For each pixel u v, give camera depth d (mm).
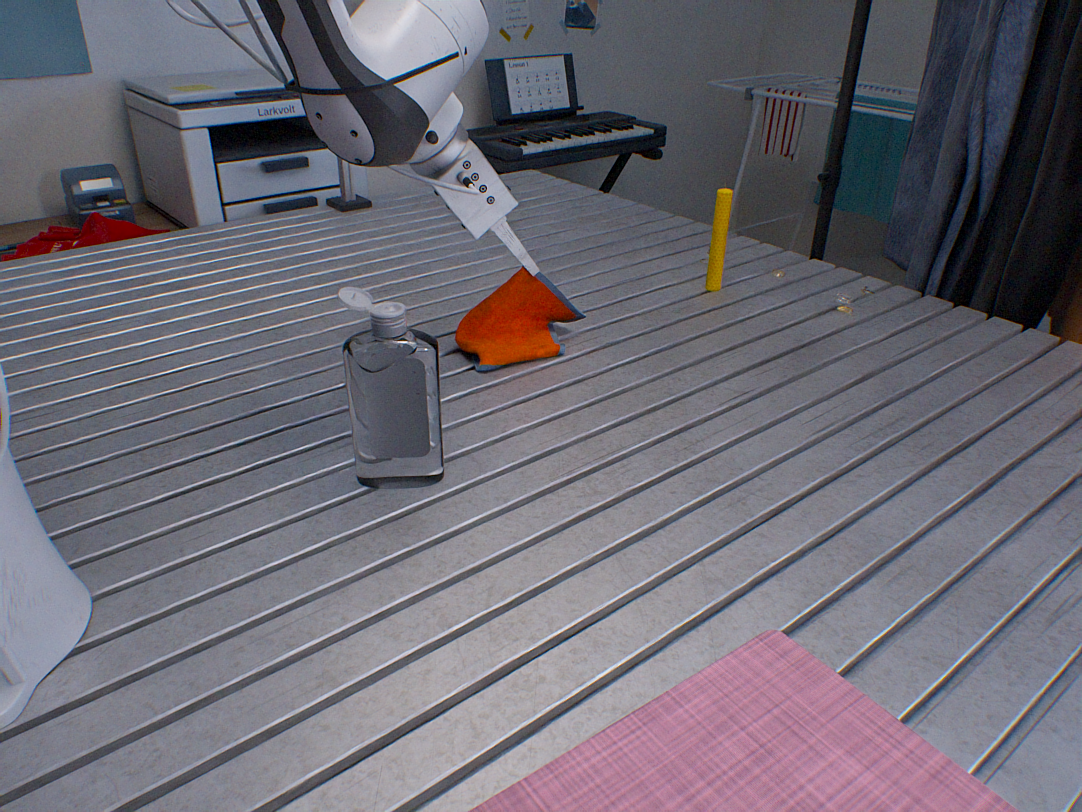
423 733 487
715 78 3187
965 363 973
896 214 1485
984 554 654
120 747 484
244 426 791
